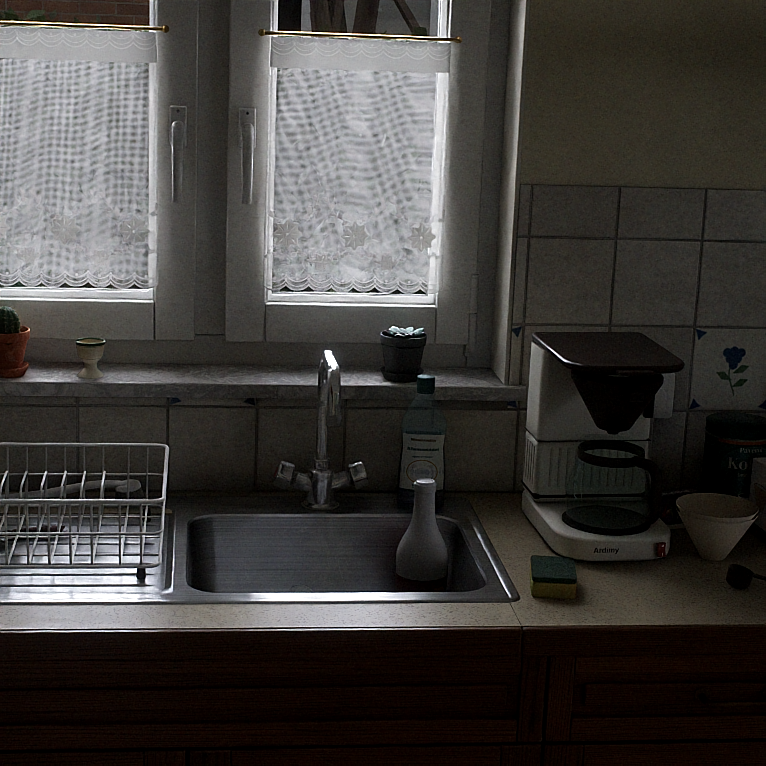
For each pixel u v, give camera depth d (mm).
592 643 2208
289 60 2667
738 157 2703
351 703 2222
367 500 2719
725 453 2639
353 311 2805
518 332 2728
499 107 2769
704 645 2229
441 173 2774
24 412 2665
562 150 2666
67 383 2652
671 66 2654
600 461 2457
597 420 2469
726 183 2712
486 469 2780
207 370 2769
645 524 2511
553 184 2678
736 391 2798
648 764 2294
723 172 2707
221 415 2704
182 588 2286
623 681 2271
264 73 2690
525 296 2716
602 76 2645
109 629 2139
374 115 2719
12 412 2662
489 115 2770
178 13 2651
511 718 2256
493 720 2251
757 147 2703
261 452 2727
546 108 2647
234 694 2199
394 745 2249
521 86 2634
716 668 2270
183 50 2666
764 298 2763
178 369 2768
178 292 2761
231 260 2759
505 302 2743
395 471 2763
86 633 2124
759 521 2601
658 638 2218
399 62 2688
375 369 2827
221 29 2686
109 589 2289
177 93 2681
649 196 2697
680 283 2740
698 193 2706
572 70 2637
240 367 2801
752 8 2646
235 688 2200
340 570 2656
